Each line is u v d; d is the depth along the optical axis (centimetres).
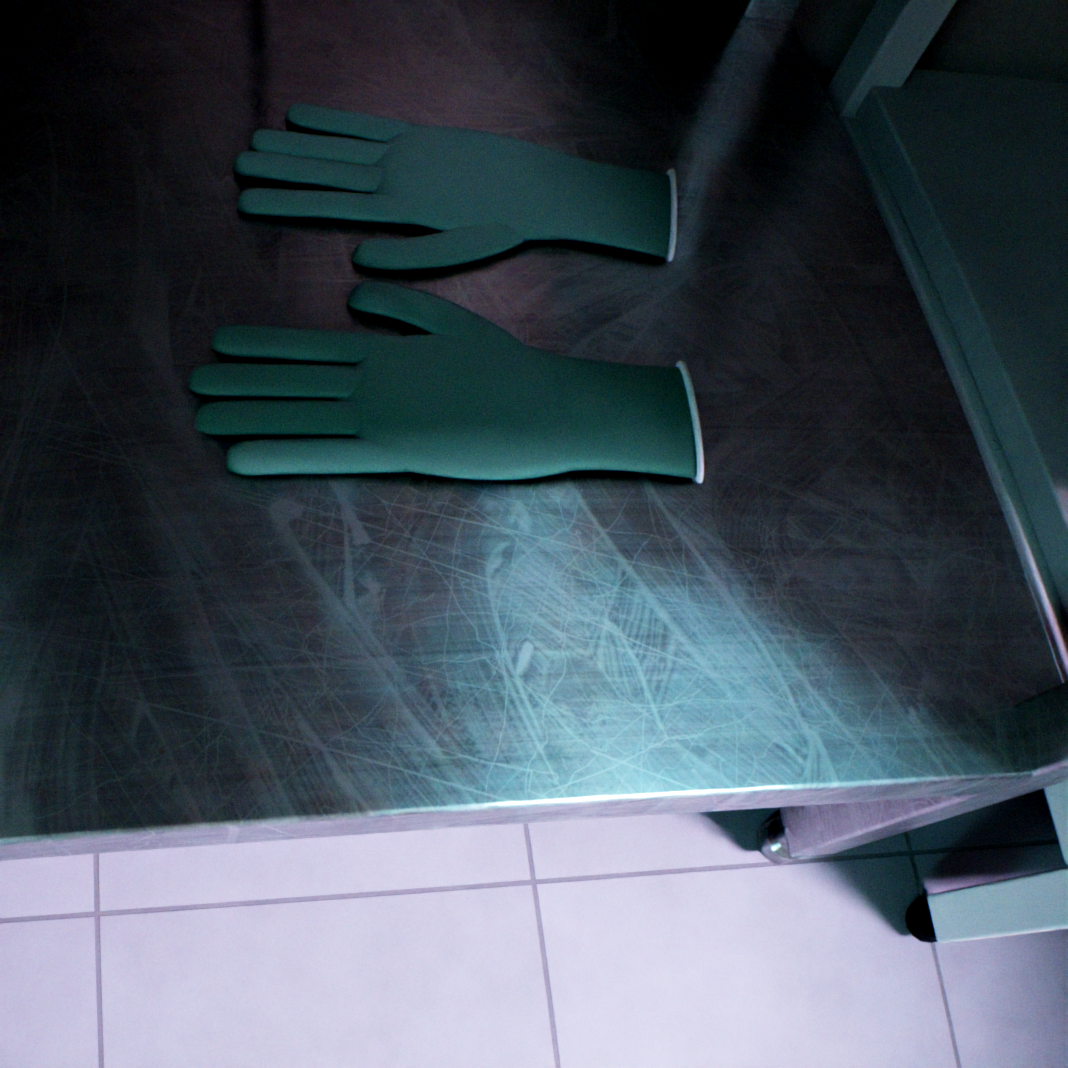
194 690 28.4
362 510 30.4
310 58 37.1
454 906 47.1
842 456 31.7
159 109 35.9
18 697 28.2
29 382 31.6
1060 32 43.4
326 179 34.1
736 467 31.4
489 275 33.6
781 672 29.2
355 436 30.8
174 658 28.7
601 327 33.0
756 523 30.8
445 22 38.1
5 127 35.5
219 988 45.7
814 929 47.2
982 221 39.8
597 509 30.7
